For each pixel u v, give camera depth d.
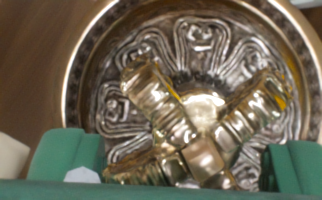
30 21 0.359
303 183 0.118
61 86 0.243
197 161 0.096
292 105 0.192
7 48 0.356
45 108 0.363
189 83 0.186
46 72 0.362
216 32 0.191
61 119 0.243
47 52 0.362
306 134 0.230
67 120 0.240
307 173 0.120
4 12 0.355
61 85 0.243
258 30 0.208
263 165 0.131
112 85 0.192
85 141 0.129
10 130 0.358
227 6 0.225
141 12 0.227
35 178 0.117
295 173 0.121
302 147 0.129
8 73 0.357
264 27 0.219
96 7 0.242
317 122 0.237
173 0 0.227
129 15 0.230
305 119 0.230
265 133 0.190
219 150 0.134
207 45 0.189
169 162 0.106
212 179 0.106
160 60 0.189
